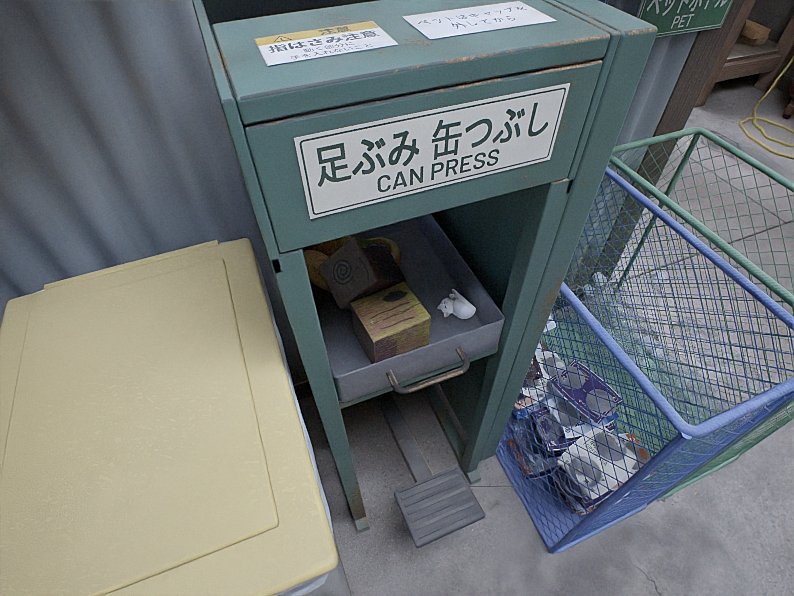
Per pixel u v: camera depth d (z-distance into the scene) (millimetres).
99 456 371
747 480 919
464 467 919
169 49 480
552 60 295
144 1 440
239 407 401
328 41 289
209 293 492
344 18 321
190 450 374
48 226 550
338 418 537
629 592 792
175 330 458
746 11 1719
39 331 458
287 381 430
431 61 267
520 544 848
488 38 292
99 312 475
